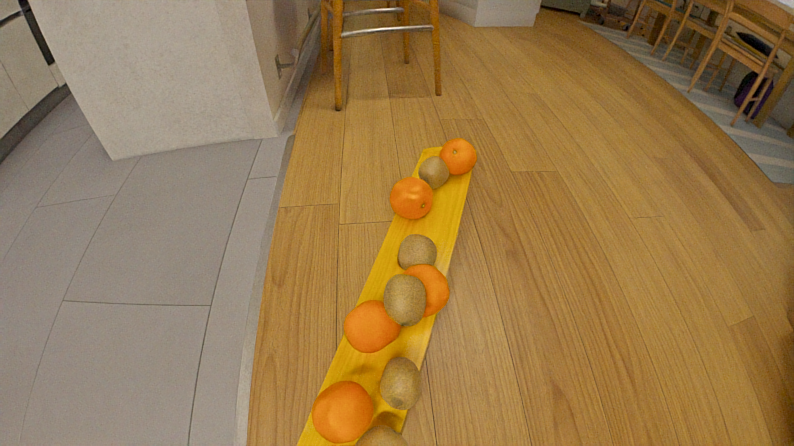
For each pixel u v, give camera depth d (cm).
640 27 293.2
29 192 81.8
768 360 46.1
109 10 53.5
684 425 41.4
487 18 182.0
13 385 38.9
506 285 63.2
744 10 121.1
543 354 53.6
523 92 120.4
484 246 69.5
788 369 43.2
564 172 87.3
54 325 50.7
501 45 160.6
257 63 75.8
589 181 85.3
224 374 49.8
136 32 60.7
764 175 99.6
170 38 64.8
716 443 37.5
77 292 57.1
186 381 48.1
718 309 57.0
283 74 100.8
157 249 66.8
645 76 158.1
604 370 50.7
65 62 59.2
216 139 93.1
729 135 120.4
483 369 52.2
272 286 62.0
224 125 89.6
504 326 57.4
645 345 53.2
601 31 225.1
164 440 40.6
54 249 64.9
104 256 64.6
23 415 35.6
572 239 71.1
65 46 55.7
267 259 66.1
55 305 54.0
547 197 80.1
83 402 41.5
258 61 75.5
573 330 56.4
